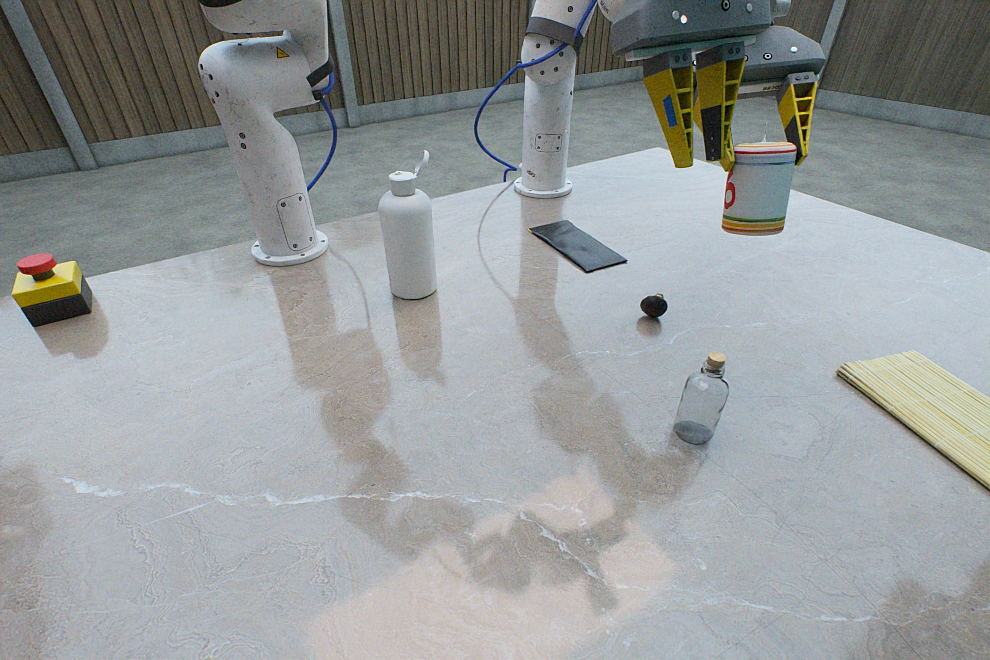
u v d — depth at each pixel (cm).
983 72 390.7
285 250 82.0
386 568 40.6
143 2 335.2
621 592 38.9
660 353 62.8
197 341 65.7
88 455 50.4
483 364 61.3
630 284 76.4
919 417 52.2
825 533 42.8
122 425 53.7
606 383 58.4
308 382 59.0
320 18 68.7
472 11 460.9
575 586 39.3
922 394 55.2
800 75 46.5
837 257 82.8
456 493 46.4
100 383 59.2
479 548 42.0
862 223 93.5
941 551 41.4
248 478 47.9
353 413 54.8
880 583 39.3
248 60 67.0
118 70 344.7
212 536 43.1
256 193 76.4
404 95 463.2
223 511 45.0
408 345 64.6
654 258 83.1
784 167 44.5
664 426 52.9
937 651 35.4
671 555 41.3
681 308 70.9
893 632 36.4
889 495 45.8
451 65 473.9
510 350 63.5
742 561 40.8
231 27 63.4
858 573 40.0
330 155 90.6
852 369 58.0
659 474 47.9
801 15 477.7
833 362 61.1
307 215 82.2
